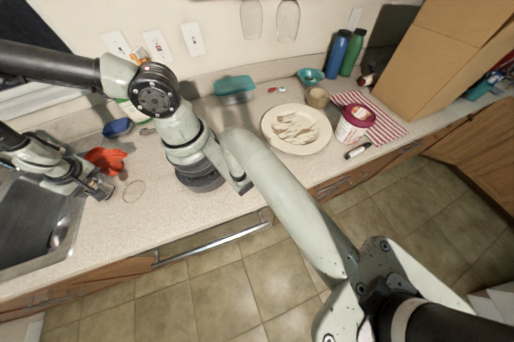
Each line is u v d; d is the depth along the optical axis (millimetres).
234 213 396
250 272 1049
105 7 358
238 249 1137
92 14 357
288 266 1065
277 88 719
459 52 370
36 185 521
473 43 337
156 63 223
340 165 470
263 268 1062
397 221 1204
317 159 485
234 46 586
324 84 741
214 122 592
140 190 436
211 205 409
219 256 1110
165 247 509
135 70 196
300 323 876
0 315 500
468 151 1224
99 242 352
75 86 179
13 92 441
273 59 693
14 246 412
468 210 1219
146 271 878
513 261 967
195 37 505
